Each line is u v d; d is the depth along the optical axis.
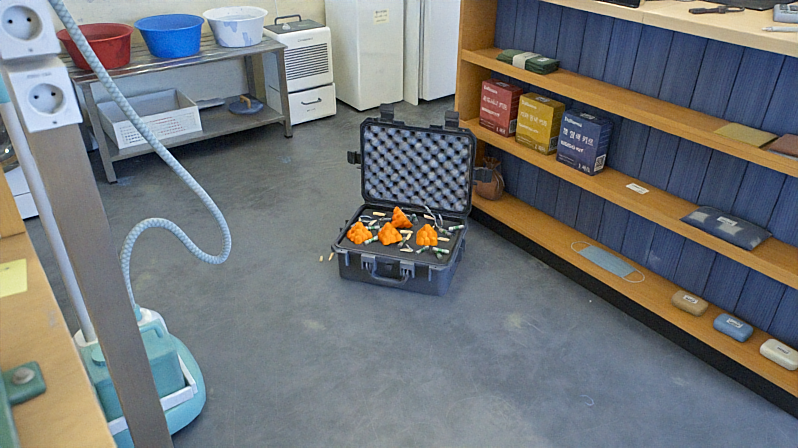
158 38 2.589
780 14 1.410
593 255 2.010
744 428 1.548
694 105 1.663
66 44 2.442
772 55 1.471
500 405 1.603
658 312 1.791
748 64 1.520
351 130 3.161
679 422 1.561
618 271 1.939
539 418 1.567
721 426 1.552
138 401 1.078
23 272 0.751
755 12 1.506
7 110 1.193
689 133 1.537
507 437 1.516
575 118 1.876
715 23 1.415
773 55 1.469
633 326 1.871
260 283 2.046
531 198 2.289
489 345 1.795
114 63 2.515
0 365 0.618
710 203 1.715
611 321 1.890
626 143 1.875
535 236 2.121
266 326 1.862
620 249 2.024
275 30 2.981
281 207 2.480
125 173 2.729
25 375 0.583
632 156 1.872
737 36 1.367
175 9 2.900
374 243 2.037
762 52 1.486
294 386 1.656
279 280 2.061
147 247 2.227
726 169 1.648
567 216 2.169
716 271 1.767
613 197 1.790
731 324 1.690
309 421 1.555
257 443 1.498
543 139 2.009
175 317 1.897
